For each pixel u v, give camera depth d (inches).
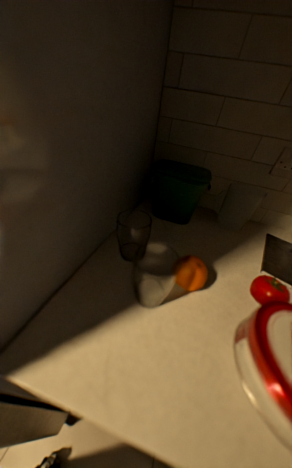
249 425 6.79
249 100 16.72
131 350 8.29
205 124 18.99
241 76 15.89
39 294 8.85
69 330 8.57
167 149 21.84
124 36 9.40
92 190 10.83
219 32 14.70
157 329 9.34
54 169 7.41
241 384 7.88
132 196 19.20
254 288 11.76
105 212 13.62
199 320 10.18
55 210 8.19
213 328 9.91
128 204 18.65
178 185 16.35
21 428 13.83
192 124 19.37
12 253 6.63
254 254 17.09
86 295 10.33
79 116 7.92
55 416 20.34
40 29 5.29
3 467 22.40
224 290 12.48
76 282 10.97
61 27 5.90
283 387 6.13
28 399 14.33
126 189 16.69
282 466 6.06
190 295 11.60
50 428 19.92
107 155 11.36
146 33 11.62
